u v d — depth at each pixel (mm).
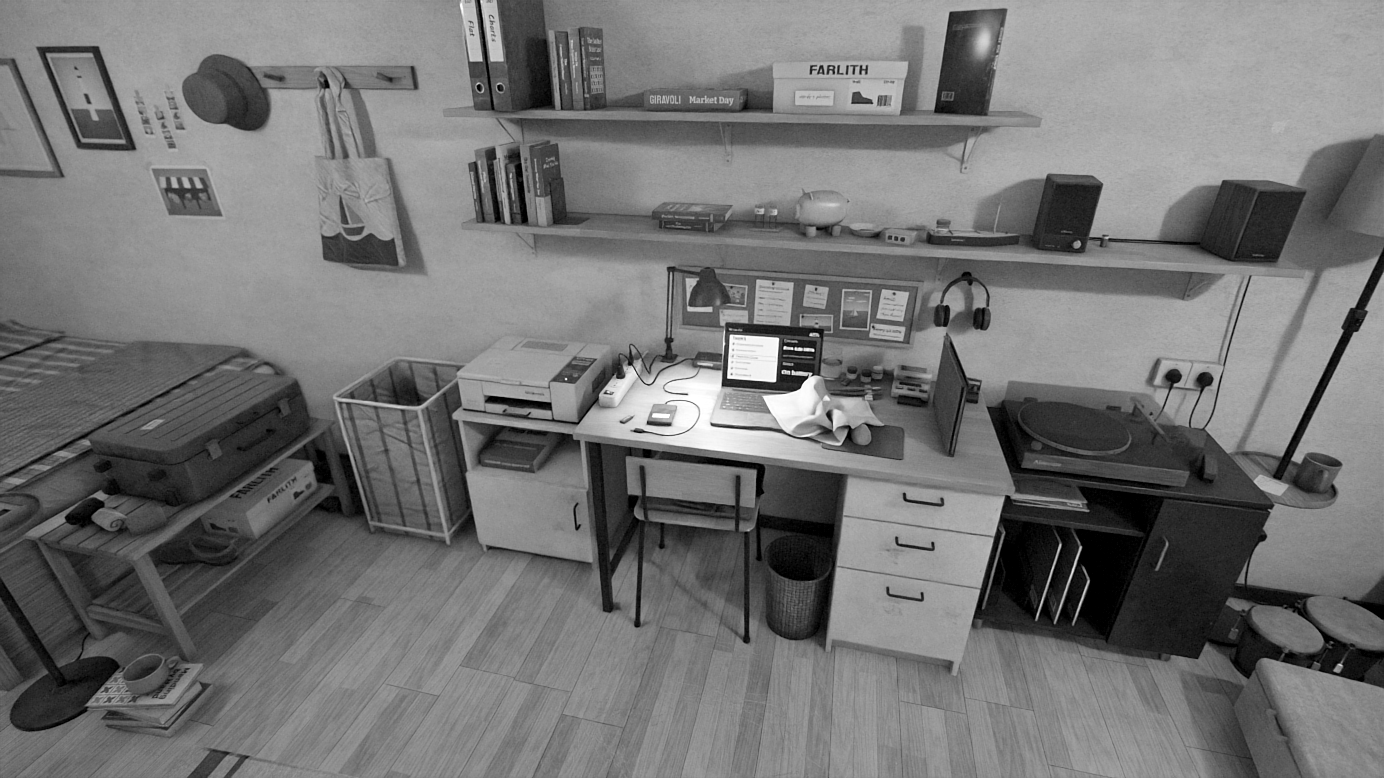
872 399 2036
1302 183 1718
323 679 1983
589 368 2192
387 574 2390
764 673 2000
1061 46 1709
